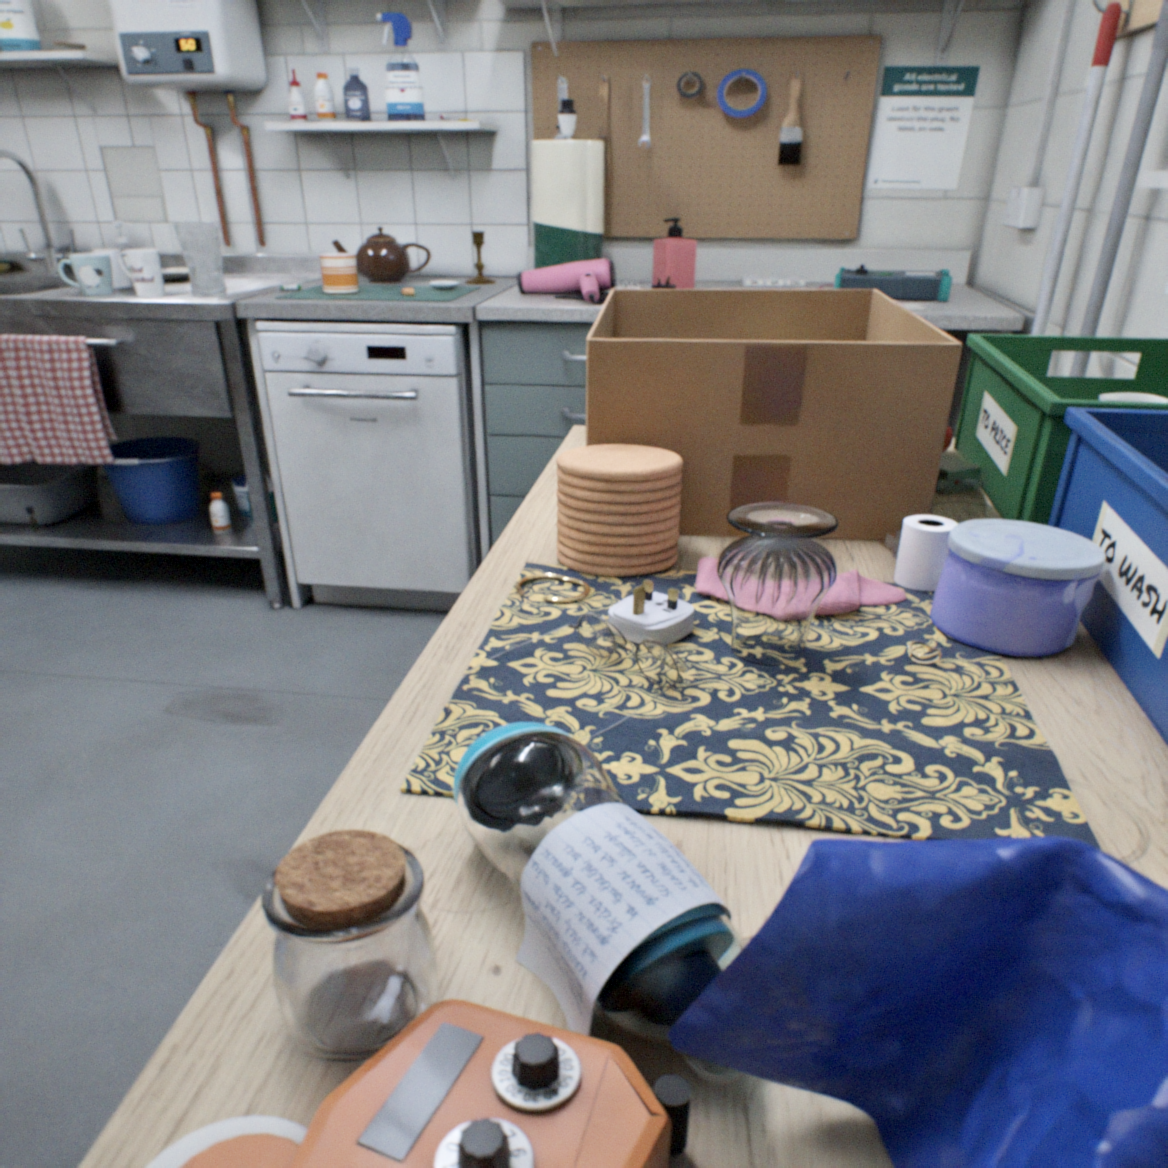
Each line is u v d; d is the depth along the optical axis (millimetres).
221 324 2215
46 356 2237
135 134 2595
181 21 2226
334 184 2580
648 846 379
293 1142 294
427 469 2285
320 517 2389
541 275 2236
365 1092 307
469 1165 275
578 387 2165
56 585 2725
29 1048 1289
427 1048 322
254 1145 293
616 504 754
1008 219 2057
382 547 2404
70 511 2709
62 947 1456
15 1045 1293
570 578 770
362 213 2606
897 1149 323
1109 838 482
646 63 2325
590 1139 292
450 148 2496
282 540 2486
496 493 2318
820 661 649
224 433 2985
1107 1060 283
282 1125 304
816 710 590
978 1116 302
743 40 2274
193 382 2277
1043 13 2036
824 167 2375
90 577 2778
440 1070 314
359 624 2488
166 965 1423
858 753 545
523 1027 330
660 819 497
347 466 2312
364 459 2297
